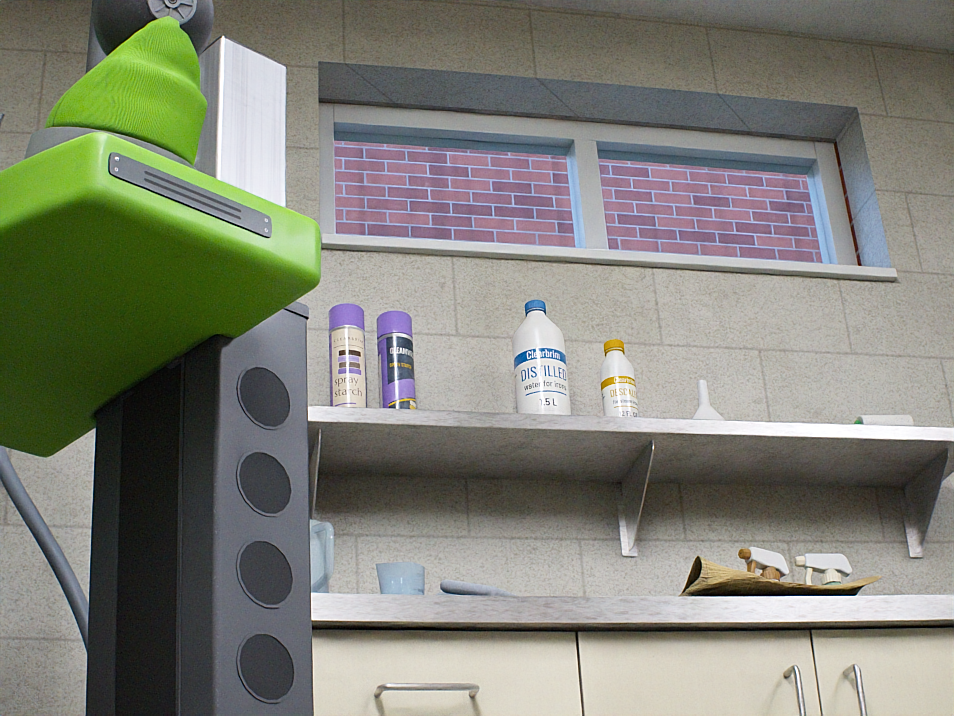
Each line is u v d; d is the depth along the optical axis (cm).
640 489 286.0
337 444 274.8
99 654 164.0
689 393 309.7
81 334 161.7
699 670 222.0
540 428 274.3
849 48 361.1
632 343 312.2
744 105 350.6
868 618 227.7
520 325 293.9
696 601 223.4
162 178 146.0
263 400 165.1
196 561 155.3
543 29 344.3
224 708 147.0
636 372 309.4
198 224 147.4
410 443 276.2
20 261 148.3
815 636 228.0
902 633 231.0
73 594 222.9
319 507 283.2
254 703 149.7
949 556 305.1
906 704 225.9
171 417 166.2
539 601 218.7
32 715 255.6
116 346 164.4
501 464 286.6
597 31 347.2
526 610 217.7
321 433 270.5
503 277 313.1
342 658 212.3
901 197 343.8
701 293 321.0
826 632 228.6
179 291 155.3
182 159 149.9
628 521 292.0
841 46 360.9
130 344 164.2
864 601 228.8
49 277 151.3
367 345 300.1
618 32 348.4
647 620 220.6
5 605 263.1
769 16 354.5
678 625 222.9
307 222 158.0
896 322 328.0
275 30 329.5
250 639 152.3
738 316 320.3
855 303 328.0
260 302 158.2
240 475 159.2
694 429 280.4
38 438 183.1
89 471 277.2
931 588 301.0
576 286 315.6
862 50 361.7
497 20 342.8
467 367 302.3
